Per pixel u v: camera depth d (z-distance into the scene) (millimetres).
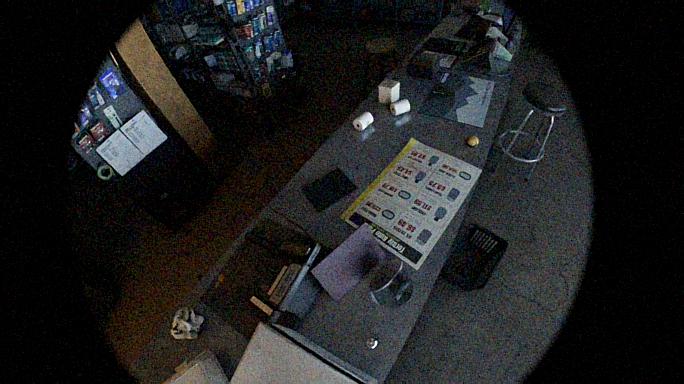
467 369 1280
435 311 1518
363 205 921
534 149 2132
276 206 1001
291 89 2992
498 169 2077
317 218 929
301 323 713
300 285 704
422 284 717
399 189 932
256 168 2658
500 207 1858
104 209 2794
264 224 953
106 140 1414
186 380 584
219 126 3347
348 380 404
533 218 1742
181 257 2130
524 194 1880
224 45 2162
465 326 1426
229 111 3270
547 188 1865
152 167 1822
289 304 675
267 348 467
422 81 1367
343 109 3026
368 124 1172
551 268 1495
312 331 694
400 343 634
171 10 2140
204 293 821
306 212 955
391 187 945
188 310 770
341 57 3974
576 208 1695
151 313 1841
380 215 878
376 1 4736
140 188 1800
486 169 2101
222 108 3349
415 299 696
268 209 999
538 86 1496
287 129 2986
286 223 941
